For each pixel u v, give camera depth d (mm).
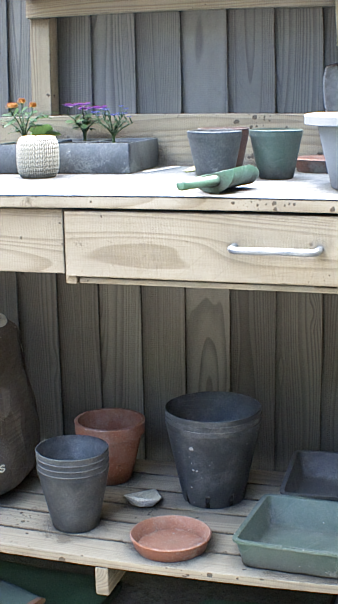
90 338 2082
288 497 1687
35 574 1965
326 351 1943
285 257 1340
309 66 1828
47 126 1870
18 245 1464
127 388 2083
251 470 1955
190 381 2043
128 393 2084
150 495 1810
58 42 1968
